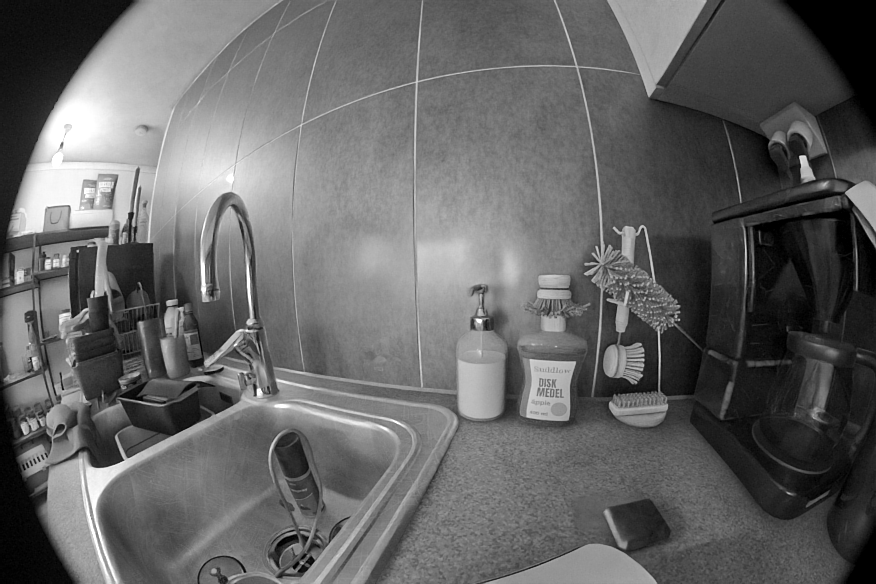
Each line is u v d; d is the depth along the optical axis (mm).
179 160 625
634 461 241
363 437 362
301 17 373
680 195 308
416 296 452
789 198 90
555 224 374
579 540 158
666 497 176
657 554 121
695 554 104
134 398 284
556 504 203
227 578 162
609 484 216
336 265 480
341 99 410
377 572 135
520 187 375
